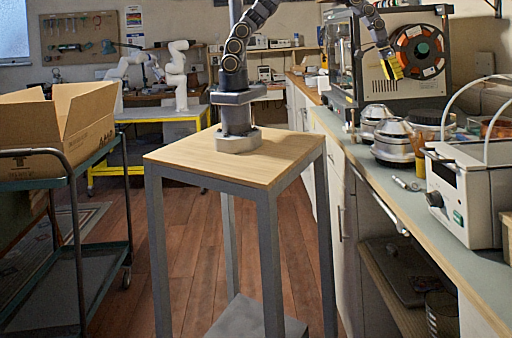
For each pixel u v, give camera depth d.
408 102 1.200
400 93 1.200
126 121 2.661
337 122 1.276
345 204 1.130
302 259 1.795
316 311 1.456
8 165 1.212
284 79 3.540
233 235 1.338
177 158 0.981
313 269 1.714
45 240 2.117
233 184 0.832
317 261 1.772
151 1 3.790
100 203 2.578
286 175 0.861
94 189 2.738
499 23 1.151
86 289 1.446
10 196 1.551
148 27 3.794
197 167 0.903
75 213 1.197
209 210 2.368
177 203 2.499
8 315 1.333
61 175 1.217
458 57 1.386
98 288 1.448
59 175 1.216
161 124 3.813
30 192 1.583
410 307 0.801
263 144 1.057
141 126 3.810
